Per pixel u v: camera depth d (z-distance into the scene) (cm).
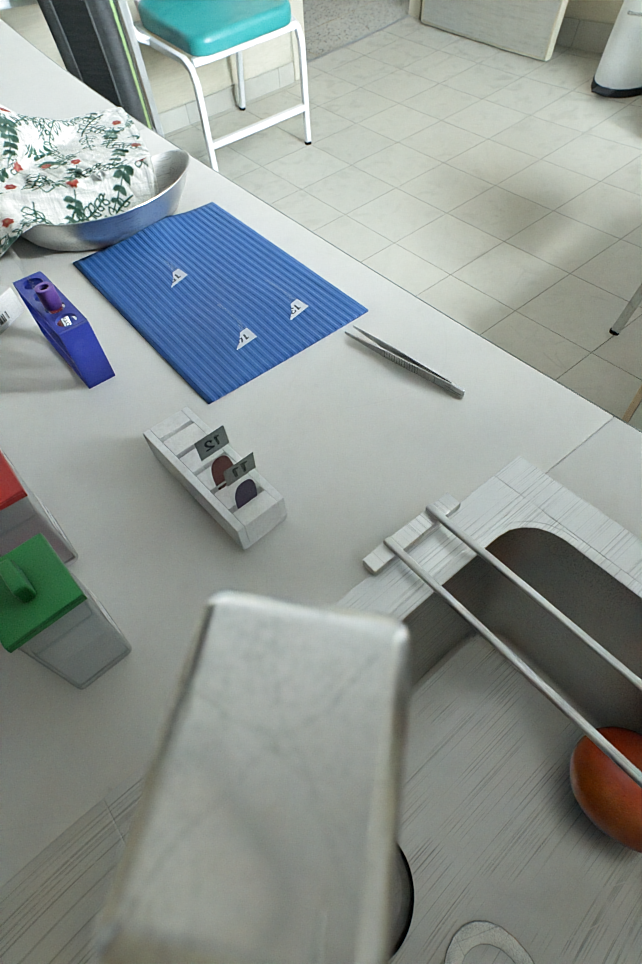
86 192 68.6
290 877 6.1
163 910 6.0
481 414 48.7
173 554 42.2
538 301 196.0
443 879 45.2
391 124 282.7
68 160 80.2
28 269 65.8
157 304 60.1
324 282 60.8
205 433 45.4
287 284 60.7
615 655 43.7
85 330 49.4
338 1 384.3
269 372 53.4
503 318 192.0
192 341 56.1
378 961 5.8
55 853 31.6
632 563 39.5
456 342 54.3
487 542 41.1
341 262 63.2
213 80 292.3
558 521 41.7
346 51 339.6
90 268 64.7
